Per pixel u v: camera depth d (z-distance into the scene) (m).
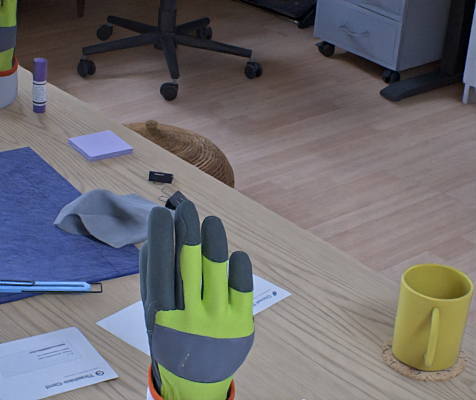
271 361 1.359
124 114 3.772
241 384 1.316
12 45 1.869
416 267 1.370
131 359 1.341
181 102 3.890
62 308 1.420
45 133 1.843
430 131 3.842
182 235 1.134
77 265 1.501
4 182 1.681
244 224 1.637
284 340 1.398
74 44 4.278
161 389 1.188
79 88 3.928
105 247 1.545
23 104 1.933
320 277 1.530
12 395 1.263
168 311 1.145
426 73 4.182
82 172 1.736
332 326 1.432
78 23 4.473
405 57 4.105
